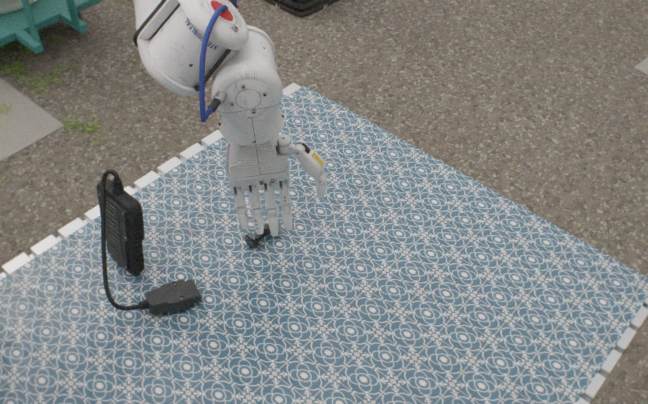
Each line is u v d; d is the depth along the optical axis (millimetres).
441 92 2565
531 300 931
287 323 892
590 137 2413
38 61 2626
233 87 738
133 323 883
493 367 856
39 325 874
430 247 993
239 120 773
